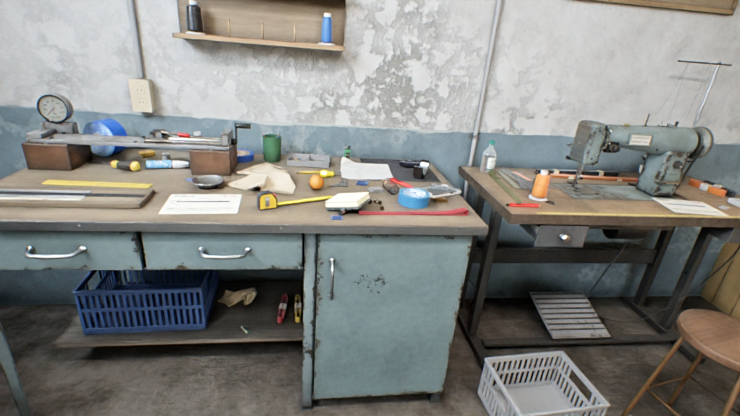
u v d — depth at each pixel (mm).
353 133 1787
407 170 1696
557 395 1648
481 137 1873
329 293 1287
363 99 1734
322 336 1352
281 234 1183
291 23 1569
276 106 1699
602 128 1549
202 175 1452
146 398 1491
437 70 1726
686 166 2080
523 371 1632
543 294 2075
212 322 1673
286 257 1216
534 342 1865
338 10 1573
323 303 1300
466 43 1697
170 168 1493
